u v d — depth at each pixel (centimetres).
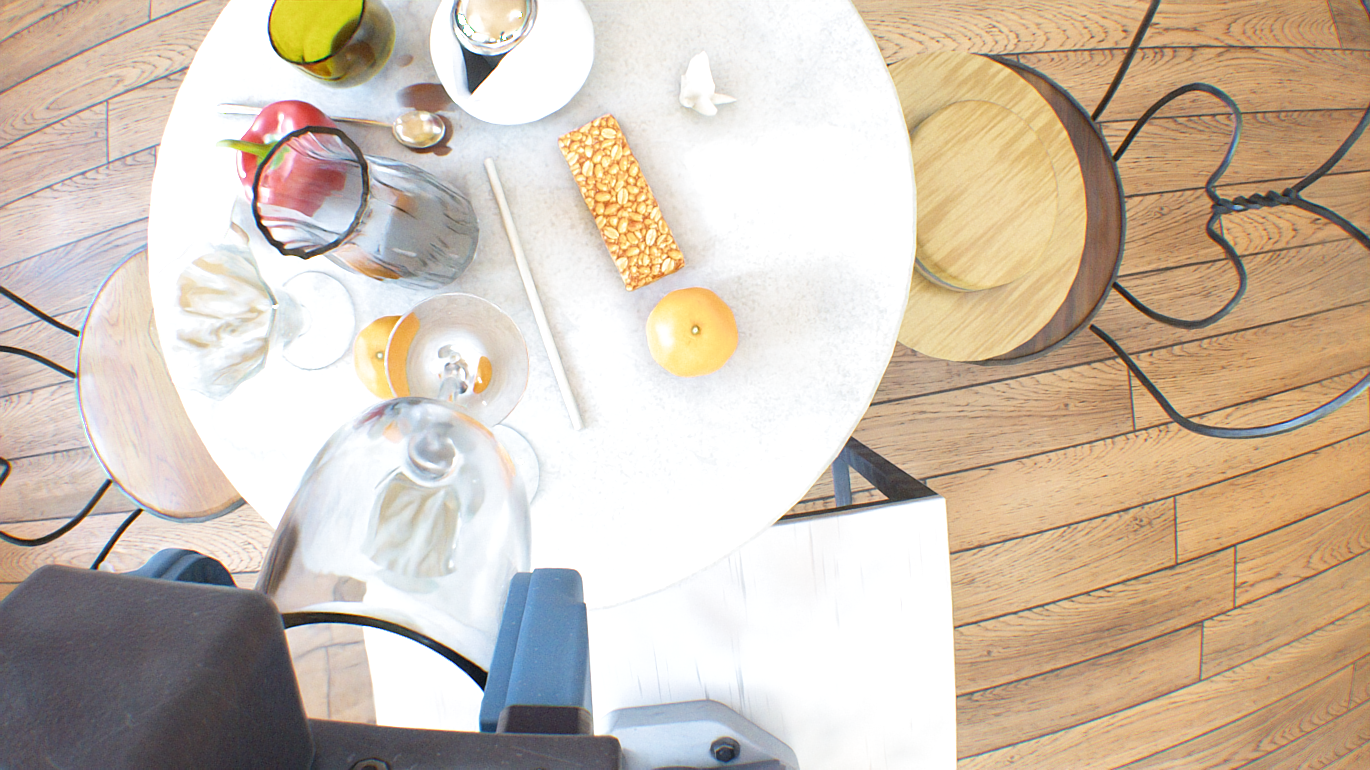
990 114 78.5
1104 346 131.4
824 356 58.7
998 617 132.9
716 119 58.6
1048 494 132.2
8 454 138.3
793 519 71.5
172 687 5.4
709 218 58.8
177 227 60.0
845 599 70.4
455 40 50.7
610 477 59.3
